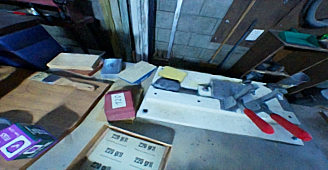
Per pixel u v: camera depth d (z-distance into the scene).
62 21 1.021
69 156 0.223
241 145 0.266
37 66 0.359
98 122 0.275
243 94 0.249
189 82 0.377
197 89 0.358
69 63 0.368
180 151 0.246
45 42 0.359
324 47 0.871
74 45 1.791
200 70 1.807
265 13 0.967
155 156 0.230
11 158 0.166
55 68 0.394
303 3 0.868
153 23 1.237
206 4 0.997
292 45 0.878
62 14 1.009
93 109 0.298
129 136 0.253
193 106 0.284
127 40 1.360
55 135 0.232
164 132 0.272
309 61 1.055
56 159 0.218
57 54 0.406
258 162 0.244
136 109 0.302
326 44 0.944
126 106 0.265
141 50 1.435
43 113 0.261
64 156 0.222
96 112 0.293
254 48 1.231
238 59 1.478
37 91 0.302
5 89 0.297
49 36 0.365
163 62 1.479
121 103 0.269
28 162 0.200
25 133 0.190
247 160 0.245
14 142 0.179
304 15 0.884
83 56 0.401
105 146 0.235
